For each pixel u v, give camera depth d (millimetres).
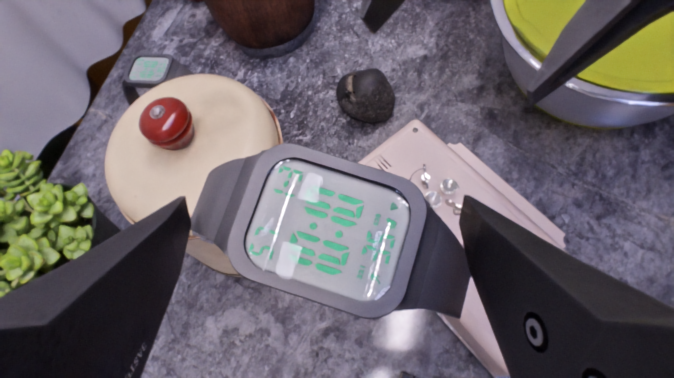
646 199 409
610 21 96
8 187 406
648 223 400
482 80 489
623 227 402
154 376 409
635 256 390
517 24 363
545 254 93
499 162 446
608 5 96
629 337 67
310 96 515
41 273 400
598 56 112
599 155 433
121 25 610
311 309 413
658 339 62
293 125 502
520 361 98
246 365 401
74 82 540
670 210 402
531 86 104
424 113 483
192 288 439
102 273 86
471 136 463
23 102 495
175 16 605
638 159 426
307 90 519
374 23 133
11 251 353
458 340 383
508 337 103
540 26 383
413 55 517
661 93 323
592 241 401
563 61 100
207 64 560
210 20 592
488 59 499
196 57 567
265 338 409
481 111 473
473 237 117
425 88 496
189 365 409
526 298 94
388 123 484
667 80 344
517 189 432
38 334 70
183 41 583
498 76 488
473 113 474
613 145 436
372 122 476
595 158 433
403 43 527
